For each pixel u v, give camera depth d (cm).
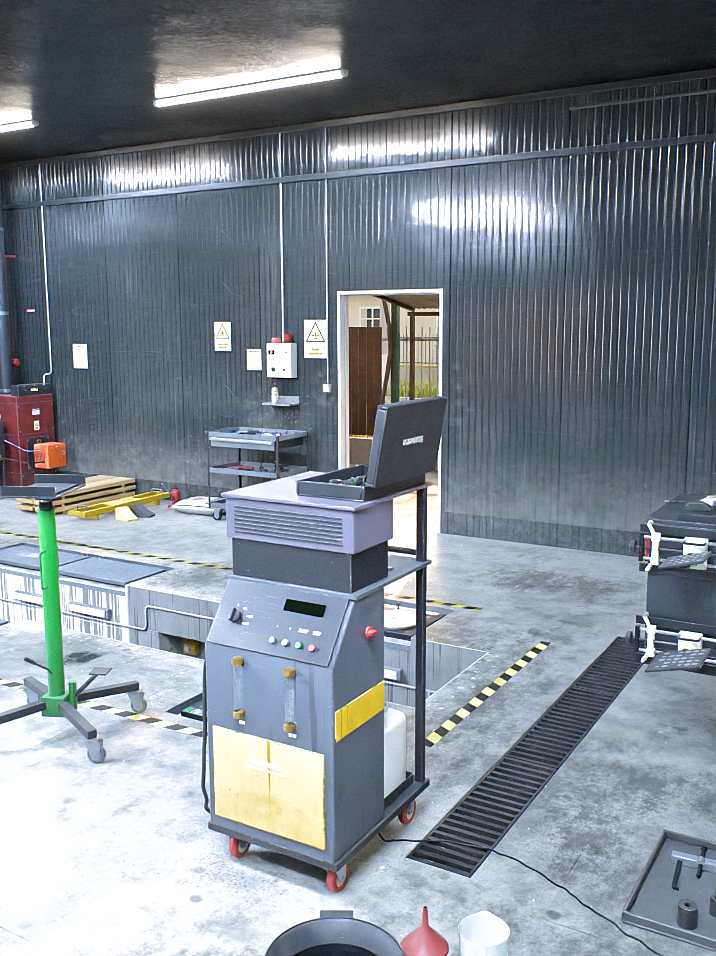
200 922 291.9
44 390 1038.1
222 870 319.7
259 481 927.6
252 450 926.5
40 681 490.1
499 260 769.0
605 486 750.7
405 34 586.4
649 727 431.1
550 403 764.1
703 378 701.0
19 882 313.3
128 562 742.2
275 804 302.8
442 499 826.9
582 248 733.1
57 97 744.8
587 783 379.0
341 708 290.8
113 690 439.9
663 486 727.3
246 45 608.1
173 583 674.7
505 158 751.2
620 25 570.5
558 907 298.7
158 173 937.2
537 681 487.2
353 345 1223.4
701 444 708.5
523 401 775.7
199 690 477.1
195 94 731.8
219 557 749.5
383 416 286.5
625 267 718.4
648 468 731.3
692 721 437.5
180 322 950.1
